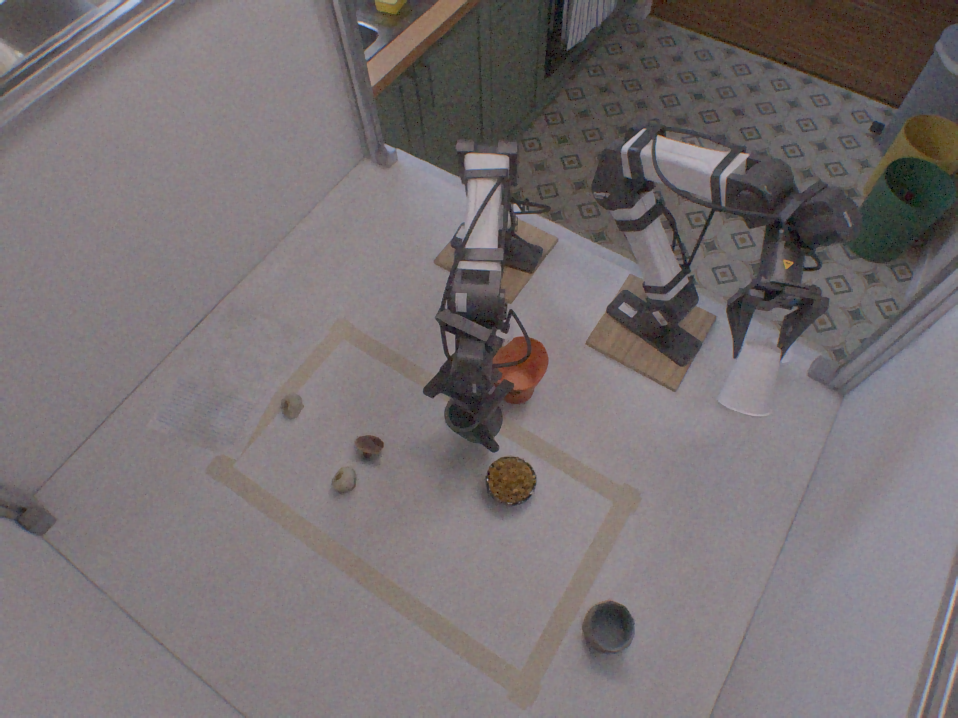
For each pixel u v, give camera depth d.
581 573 1.027
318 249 1.357
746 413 0.835
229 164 1.133
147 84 0.913
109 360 1.112
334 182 1.436
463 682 0.953
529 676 0.955
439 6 1.681
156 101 0.940
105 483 1.113
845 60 2.913
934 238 2.310
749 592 1.008
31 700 0.571
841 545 0.813
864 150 2.627
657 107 2.765
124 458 1.135
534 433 1.146
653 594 1.010
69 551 1.055
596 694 0.942
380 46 1.596
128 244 1.026
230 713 0.907
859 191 2.516
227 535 1.066
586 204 2.500
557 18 2.251
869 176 2.555
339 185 1.445
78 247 0.947
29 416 1.017
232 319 1.274
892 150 2.292
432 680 0.955
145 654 0.894
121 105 0.893
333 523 1.074
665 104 2.774
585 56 2.655
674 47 2.966
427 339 1.245
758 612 0.977
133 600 1.016
